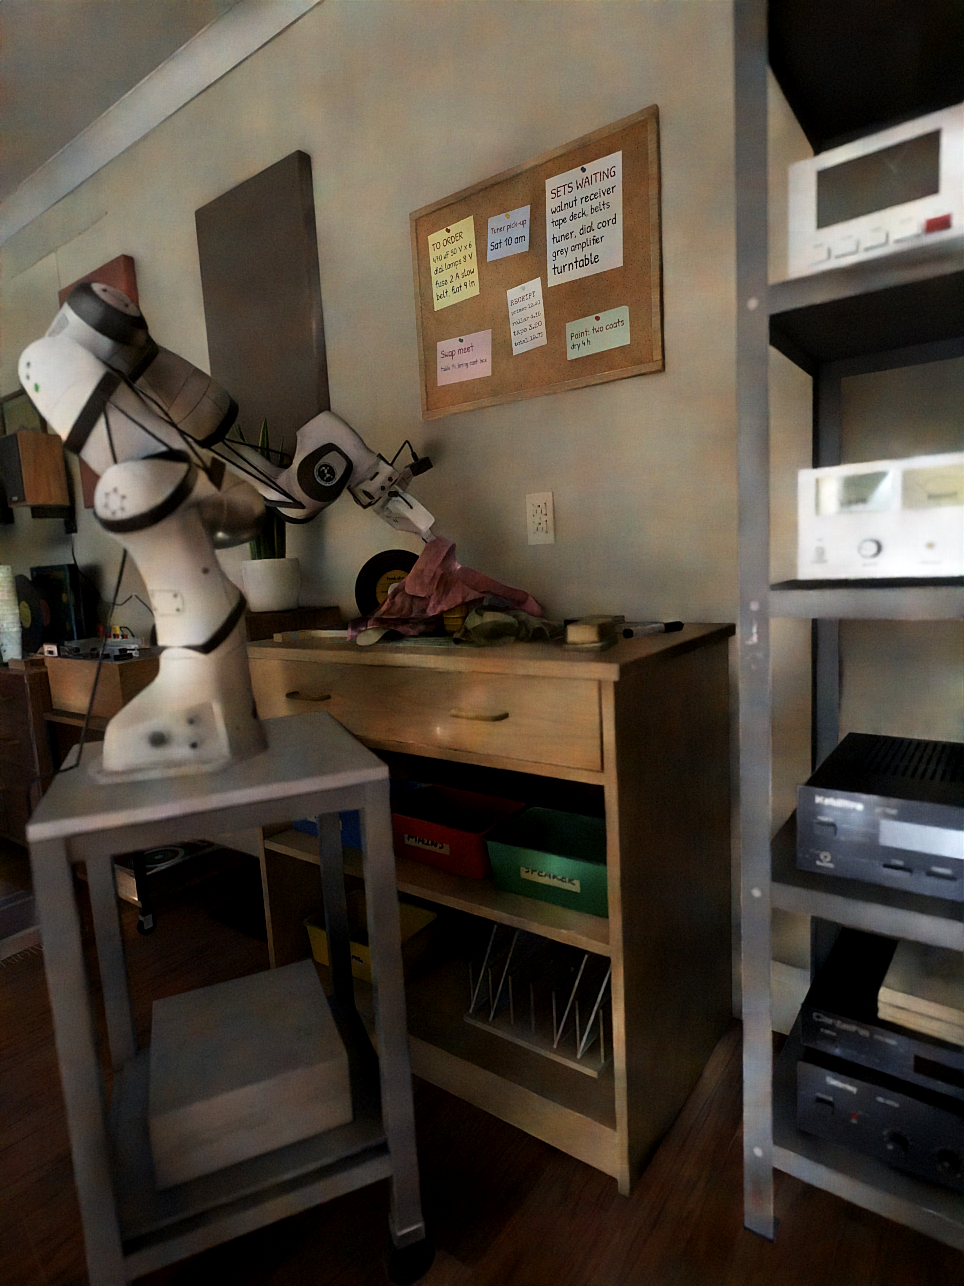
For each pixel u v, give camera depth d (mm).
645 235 1366
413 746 1216
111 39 1957
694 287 1337
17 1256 1034
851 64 980
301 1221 1064
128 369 1050
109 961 1093
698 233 1319
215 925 1971
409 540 1841
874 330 1033
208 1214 855
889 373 1172
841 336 1054
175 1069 942
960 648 1165
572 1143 1149
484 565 1710
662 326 1372
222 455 1169
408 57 1645
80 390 898
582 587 1562
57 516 2872
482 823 1442
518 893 1199
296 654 1341
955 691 1177
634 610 1496
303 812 839
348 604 2008
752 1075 976
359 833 1414
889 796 873
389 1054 911
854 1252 973
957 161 755
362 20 1708
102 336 984
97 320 971
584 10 1389
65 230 2638
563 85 1435
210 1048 980
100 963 1088
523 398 1566
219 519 911
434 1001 1414
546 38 1442
